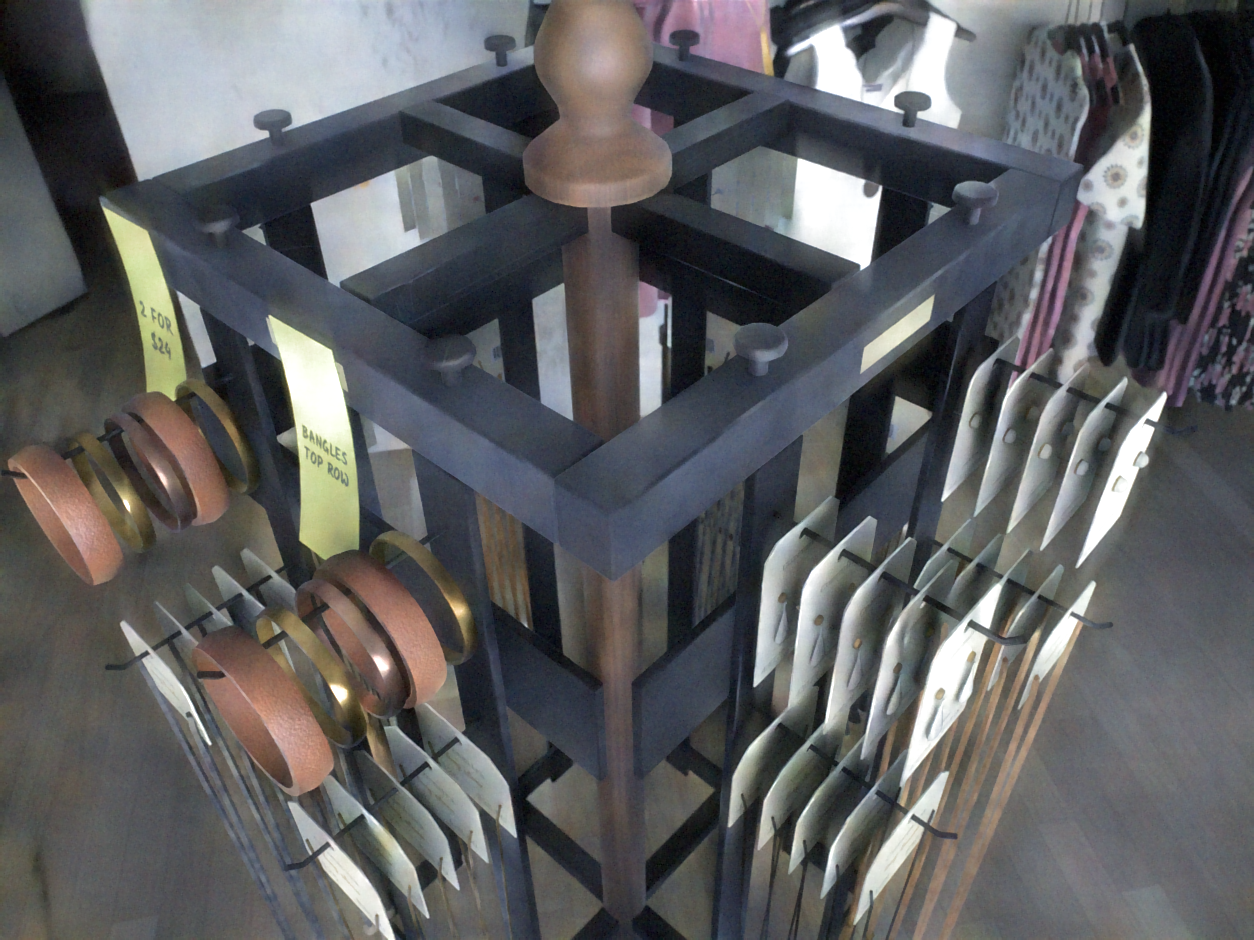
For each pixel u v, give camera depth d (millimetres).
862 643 449
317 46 2217
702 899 1908
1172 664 2312
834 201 2355
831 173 2309
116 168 4421
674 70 694
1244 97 2135
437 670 431
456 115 627
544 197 535
